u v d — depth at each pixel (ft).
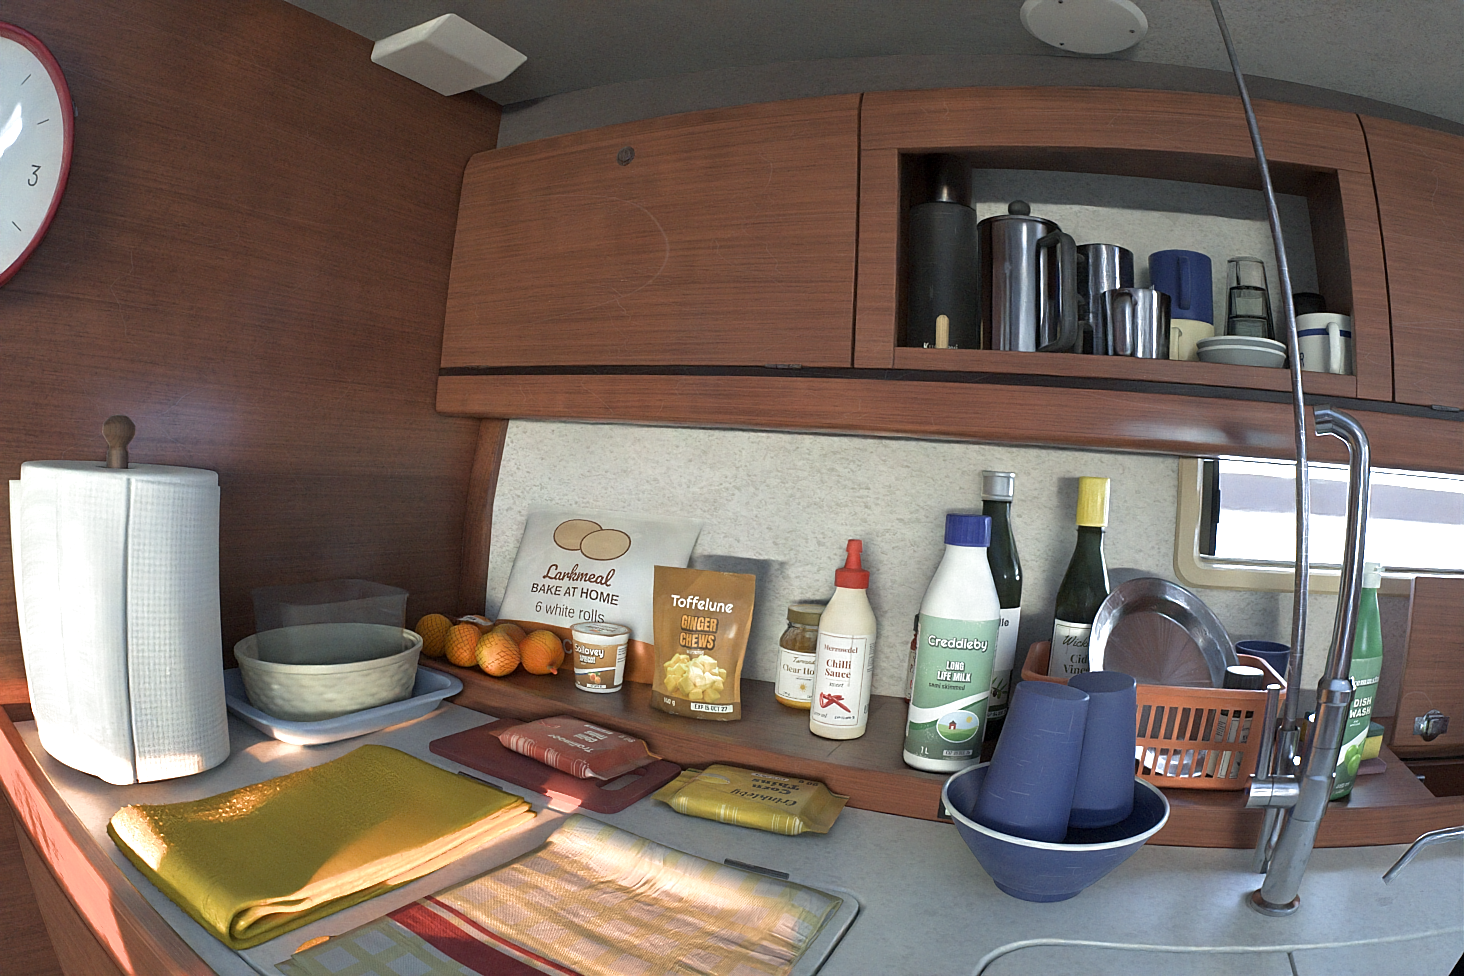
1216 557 2.684
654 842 1.771
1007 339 2.528
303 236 2.727
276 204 2.586
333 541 2.995
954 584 2.206
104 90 1.802
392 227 3.137
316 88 2.644
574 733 2.390
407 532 3.369
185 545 1.722
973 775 1.874
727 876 1.634
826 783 2.221
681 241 2.936
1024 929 1.438
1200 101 2.106
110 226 1.957
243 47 2.284
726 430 3.394
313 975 1.061
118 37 1.785
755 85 3.038
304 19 2.503
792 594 3.220
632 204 3.036
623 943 1.371
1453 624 1.849
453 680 2.750
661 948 1.365
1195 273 2.508
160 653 1.629
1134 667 2.238
